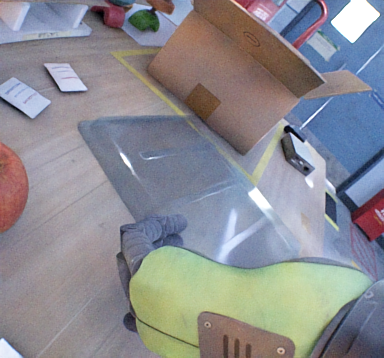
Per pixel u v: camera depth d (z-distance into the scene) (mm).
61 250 214
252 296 105
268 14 1661
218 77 475
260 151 581
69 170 270
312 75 351
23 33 335
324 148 3482
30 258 193
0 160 168
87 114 338
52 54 370
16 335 150
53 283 192
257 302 102
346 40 2923
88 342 179
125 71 463
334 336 78
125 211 282
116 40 524
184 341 120
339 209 3263
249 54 441
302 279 99
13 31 322
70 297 194
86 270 217
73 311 188
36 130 272
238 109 487
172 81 502
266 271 111
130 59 503
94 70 409
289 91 450
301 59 339
